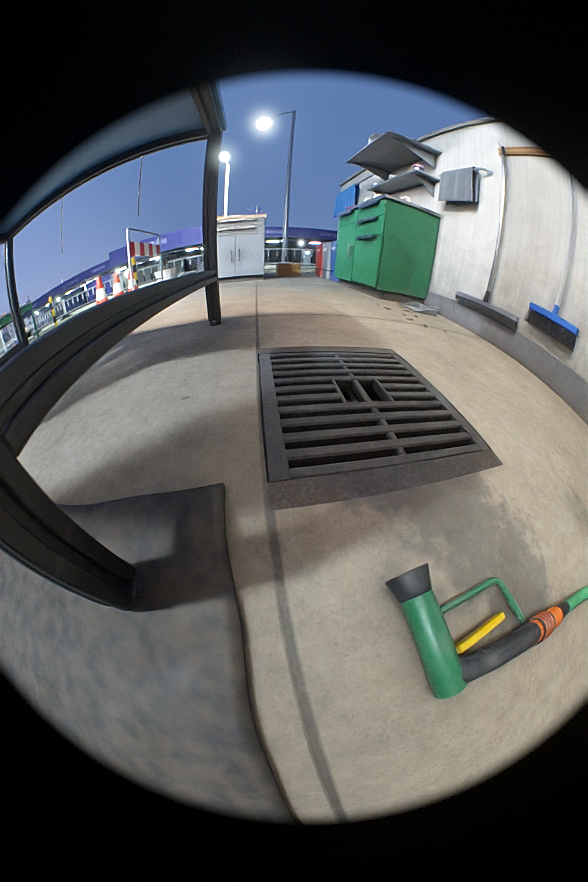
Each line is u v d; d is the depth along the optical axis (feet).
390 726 0.284
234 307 3.370
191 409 1.248
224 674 0.392
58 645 0.254
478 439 1.202
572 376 1.889
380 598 0.610
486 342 3.484
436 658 0.380
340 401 1.415
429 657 0.395
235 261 6.882
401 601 0.539
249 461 0.995
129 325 0.598
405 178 3.037
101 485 0.817
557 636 0.324
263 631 0.526
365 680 0.417
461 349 2.612
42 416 0.258
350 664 0.458
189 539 0.684
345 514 0.835
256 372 1.584
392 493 0.908
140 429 1.108
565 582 0.494
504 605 0.521
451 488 0.931
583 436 1.456
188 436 1.086
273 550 0.721
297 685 0.409
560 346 1.995
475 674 0.309
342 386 1.609
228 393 1.376
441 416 1.357
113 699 0.214
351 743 0.251
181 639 0.445
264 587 0.628
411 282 4.779
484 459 1.077
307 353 1.876
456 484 0.948
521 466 1.049
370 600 0.606
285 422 1.199
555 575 0.540
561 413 1.754
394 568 0.683
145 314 0.705
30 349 0.196
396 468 1.007
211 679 0.373
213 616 0.516
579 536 0.645
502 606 0.520
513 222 1.666
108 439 1.036
